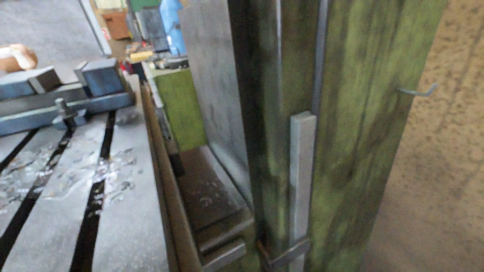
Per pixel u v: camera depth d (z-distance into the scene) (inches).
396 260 28.59
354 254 26.11
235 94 10.48
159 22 80.72
